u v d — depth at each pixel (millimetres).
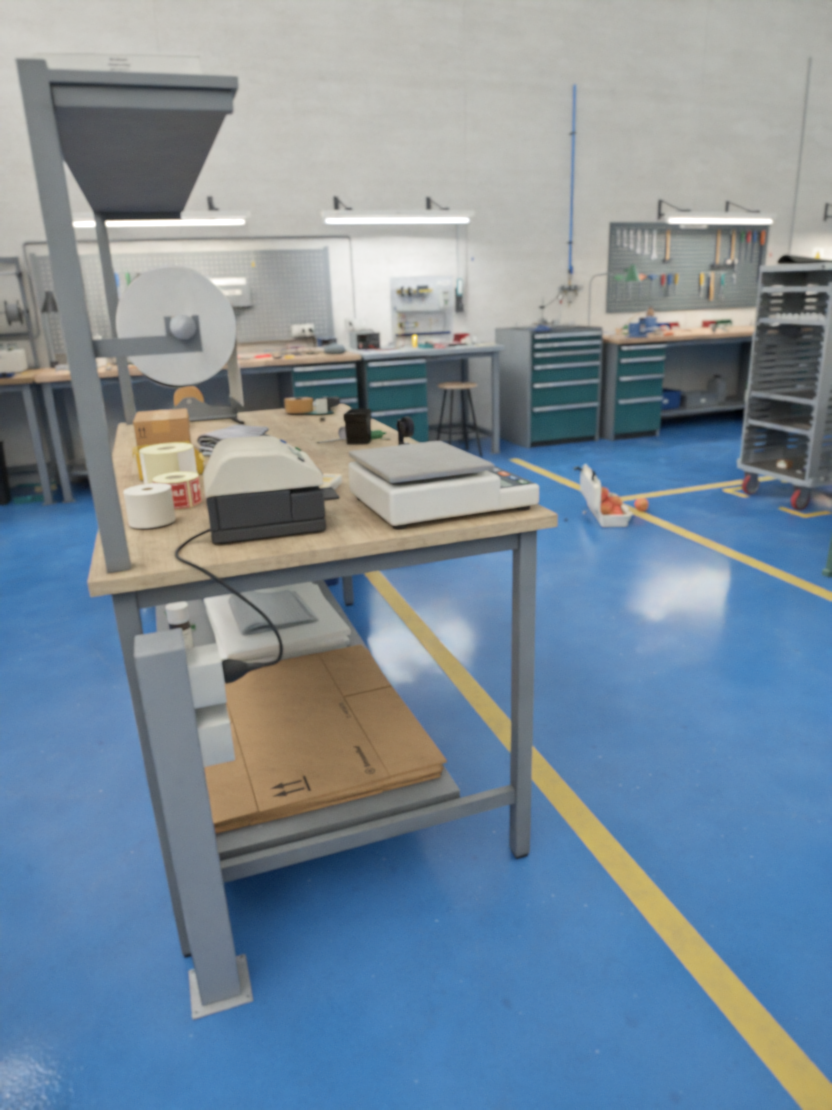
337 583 3577
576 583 3495
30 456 5733
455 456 1547
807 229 7544
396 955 1564
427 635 3023
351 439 2265
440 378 6688
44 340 5522
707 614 3119
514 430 6621
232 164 5589
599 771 2138
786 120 7076
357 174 5915
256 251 5769
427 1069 1326
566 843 1865
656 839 1865
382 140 5899
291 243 5907
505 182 6340
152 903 1720
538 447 6468
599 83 6350
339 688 2138
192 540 1425
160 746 1250
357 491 1608
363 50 5649
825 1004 1413
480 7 5836
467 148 6144
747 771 2110
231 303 5788
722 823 1911
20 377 4871
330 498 1477
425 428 5998
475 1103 1266
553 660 2785
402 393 5841
